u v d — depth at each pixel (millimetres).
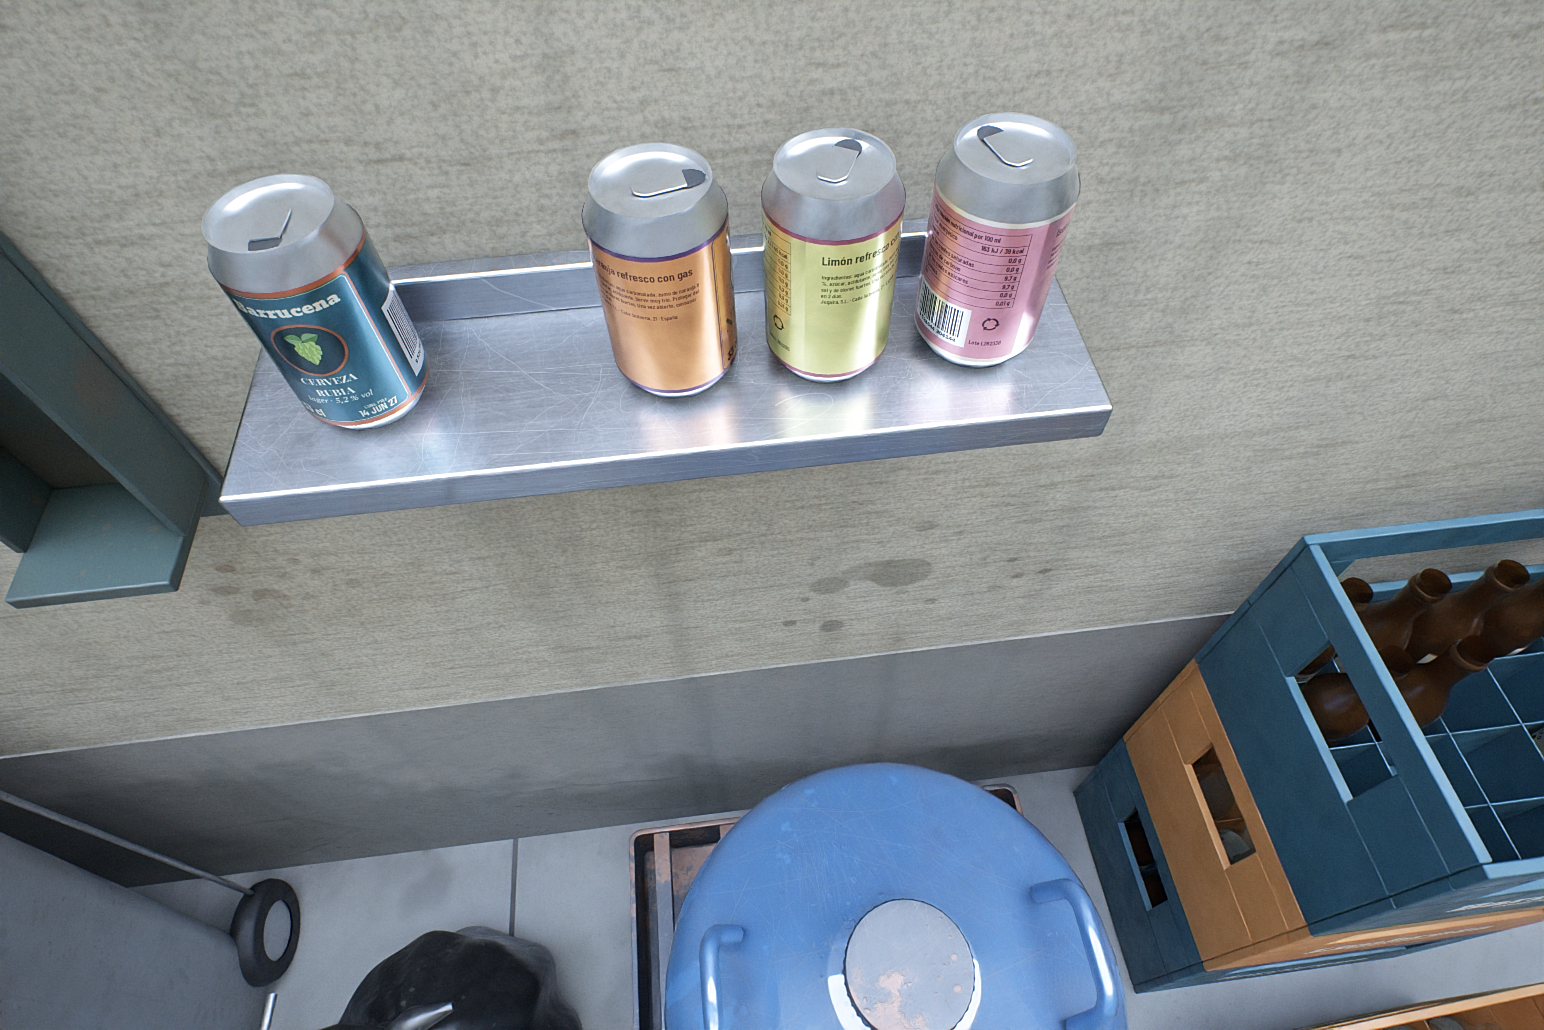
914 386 468
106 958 960
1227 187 516
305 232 373
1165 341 622
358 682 909
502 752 1110
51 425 542
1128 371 644
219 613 768
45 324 464
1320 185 524
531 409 463
